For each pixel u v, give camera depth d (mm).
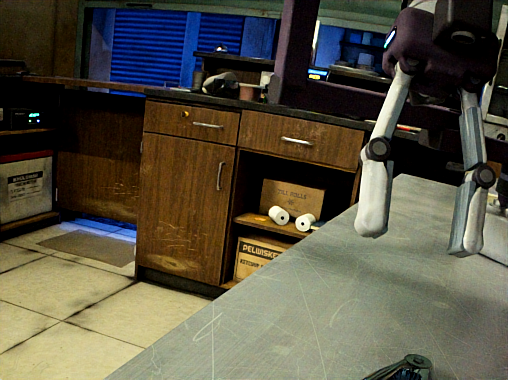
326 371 285
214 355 281
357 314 363
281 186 2455
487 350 344
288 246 2443
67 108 2958
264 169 2572
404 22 238
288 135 2117
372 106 464
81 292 2437
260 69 2541
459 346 342
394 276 453
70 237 3114
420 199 860
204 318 320
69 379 1787
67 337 2041
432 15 238
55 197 3270
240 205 2424
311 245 497
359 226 252
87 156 3040
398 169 2531
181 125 2249
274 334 315
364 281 428
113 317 2256
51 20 2976
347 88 445
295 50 407
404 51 241
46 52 3045
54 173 3203
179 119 2241
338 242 523
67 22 2992
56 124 3060
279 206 2497
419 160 2480
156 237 2511
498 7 2192
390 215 690
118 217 3133
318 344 312
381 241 555
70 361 1890
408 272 471
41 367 1823
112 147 2963
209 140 2235
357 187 2129
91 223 3441
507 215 563
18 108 2726
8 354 1861
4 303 2218
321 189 2423
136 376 251
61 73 3147
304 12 394
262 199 2508
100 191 3105
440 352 329
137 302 2428
